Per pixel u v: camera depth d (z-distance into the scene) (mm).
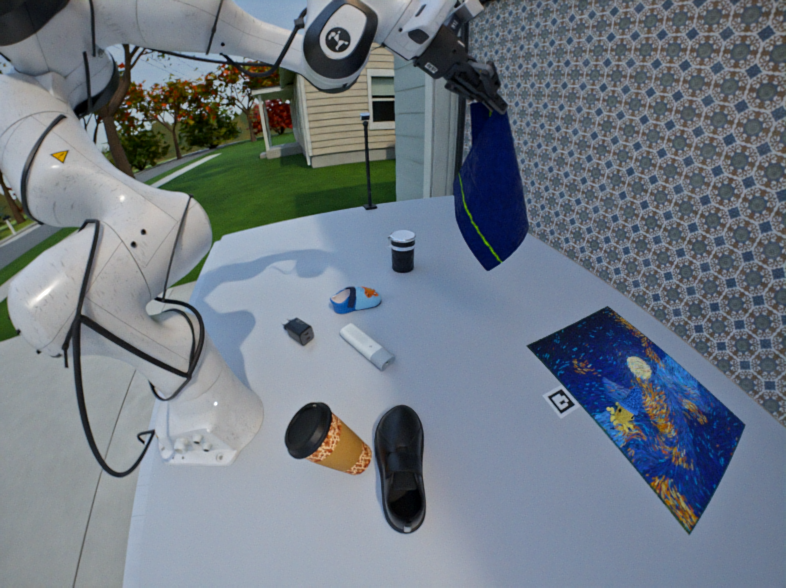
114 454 938
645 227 576
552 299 688
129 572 205
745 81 236
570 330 585
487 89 330
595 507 284
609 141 598
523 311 653
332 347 580
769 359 306
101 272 177
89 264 165
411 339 593
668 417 367
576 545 250
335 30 239
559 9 536
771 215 272
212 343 346
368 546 282
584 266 821
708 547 185
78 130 174
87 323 162
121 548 620
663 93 403
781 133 214
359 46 257
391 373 521
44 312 134
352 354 563
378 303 685
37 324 129
